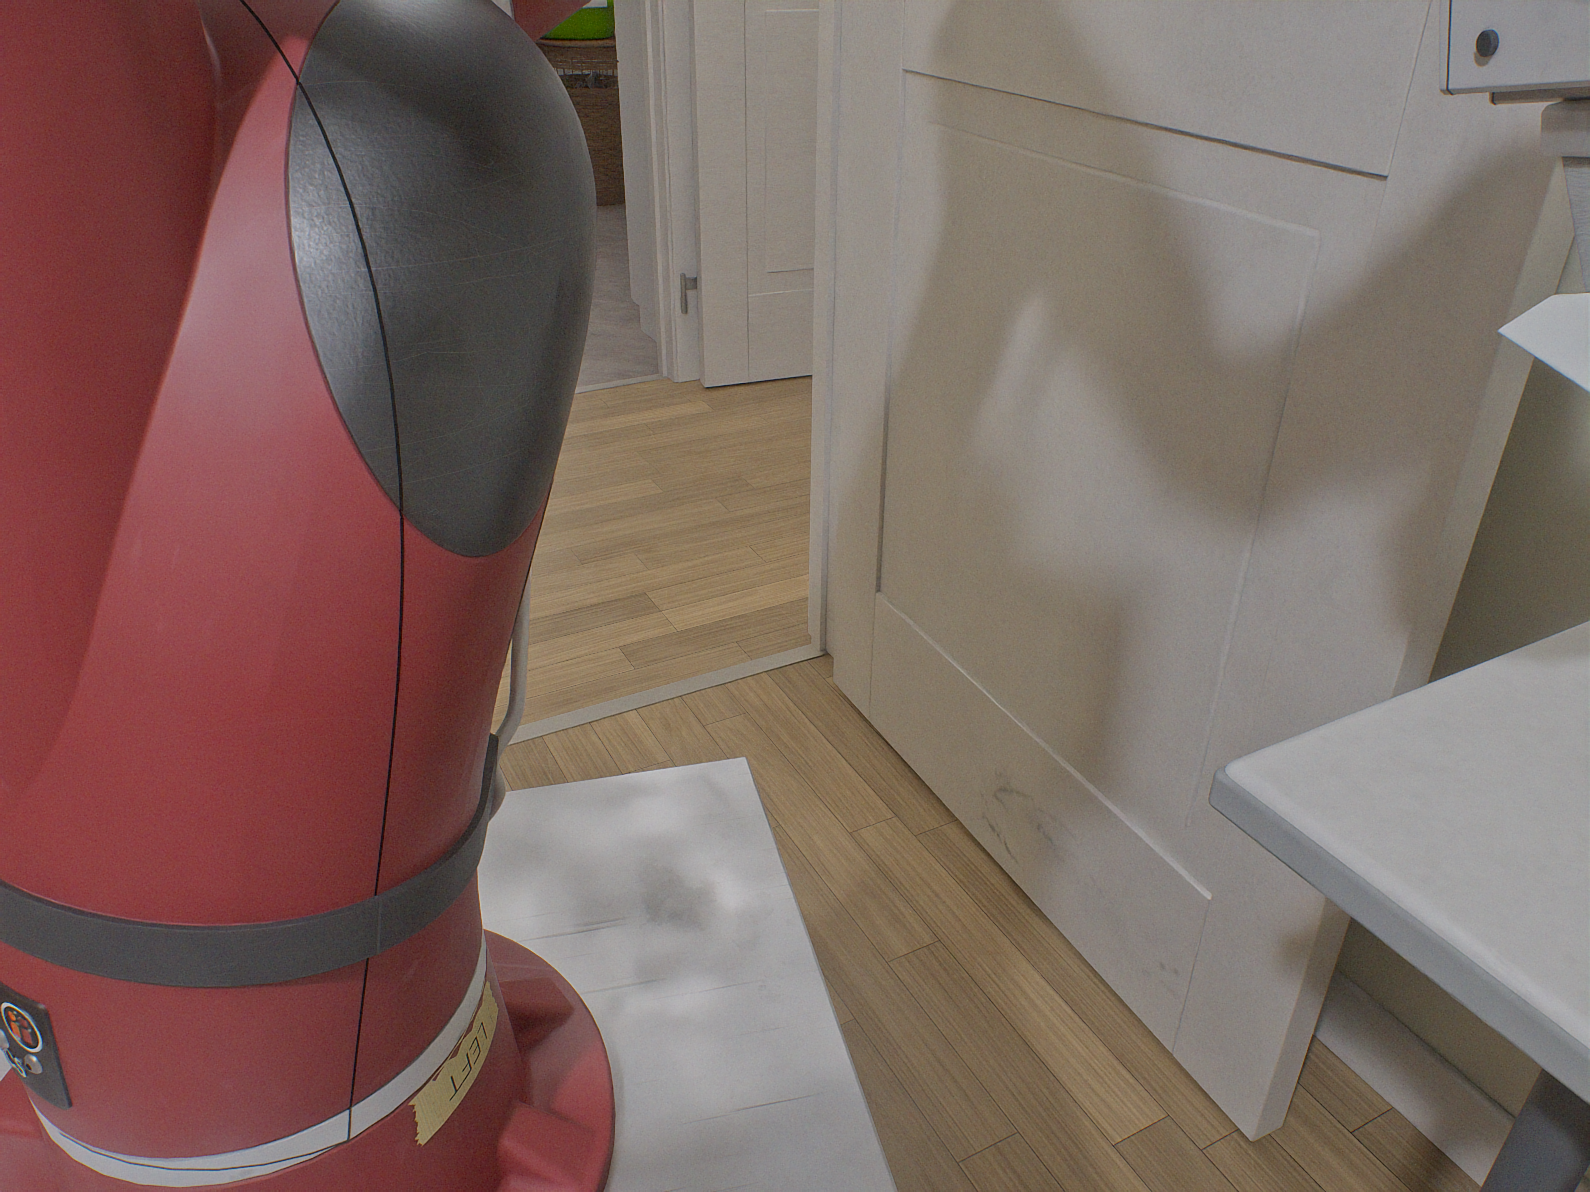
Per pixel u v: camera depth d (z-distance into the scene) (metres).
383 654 0.275
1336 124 0.810
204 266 0.255
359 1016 0.322
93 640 0.263
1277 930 1.029
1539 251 0.715
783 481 2.411
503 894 0.537
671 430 2.638
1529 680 0.438
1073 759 1.266
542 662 1.835
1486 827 0.368
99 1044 0.303
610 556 2.131
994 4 1.109
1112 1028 1.246
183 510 0.256
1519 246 0.715
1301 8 0.816
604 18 4.282
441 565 0.276
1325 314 0.859
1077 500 1.157
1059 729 1.278
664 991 0.490
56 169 0.228
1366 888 0.353
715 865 0.554
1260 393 0.922
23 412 0.240
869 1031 1.240
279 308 0.255
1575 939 0.328
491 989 0.401
